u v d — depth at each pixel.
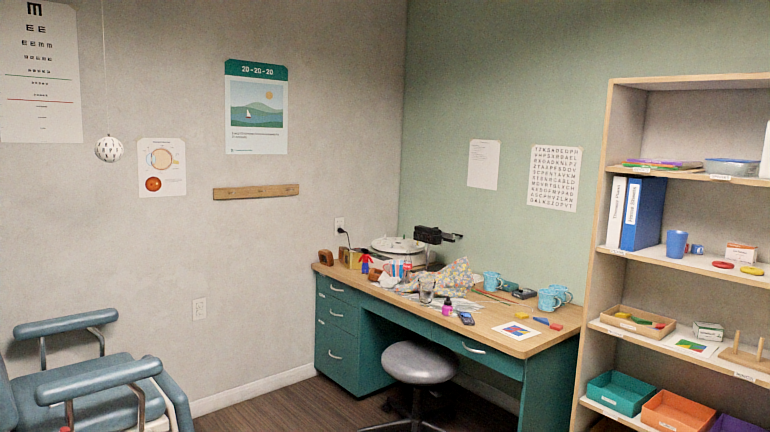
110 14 2.137
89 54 2.108
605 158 1.989
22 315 2.092
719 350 1.885
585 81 2.380
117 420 1.774
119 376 1.683
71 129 2.105
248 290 2.775
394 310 2.526
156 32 2.267
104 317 2.178
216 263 2.626
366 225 3.275
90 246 2.221
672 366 2.174
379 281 2.671
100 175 2.205
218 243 2.616
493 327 2.164
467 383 3.075
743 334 1.967
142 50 2.240
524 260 2.713
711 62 1.989
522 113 2.651
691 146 2.052
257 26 2.577
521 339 2.047
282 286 2.918
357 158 3.141
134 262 2.354
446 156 3.076
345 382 2.903
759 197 1.894
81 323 2.120
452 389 3.075
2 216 1.997
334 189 3.059
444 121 3.066
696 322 2.011
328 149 2.985
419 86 3.201
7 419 1.564
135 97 2.250
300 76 2.786
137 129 2.276
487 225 2.882
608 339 2.281
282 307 2.940
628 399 2.175
